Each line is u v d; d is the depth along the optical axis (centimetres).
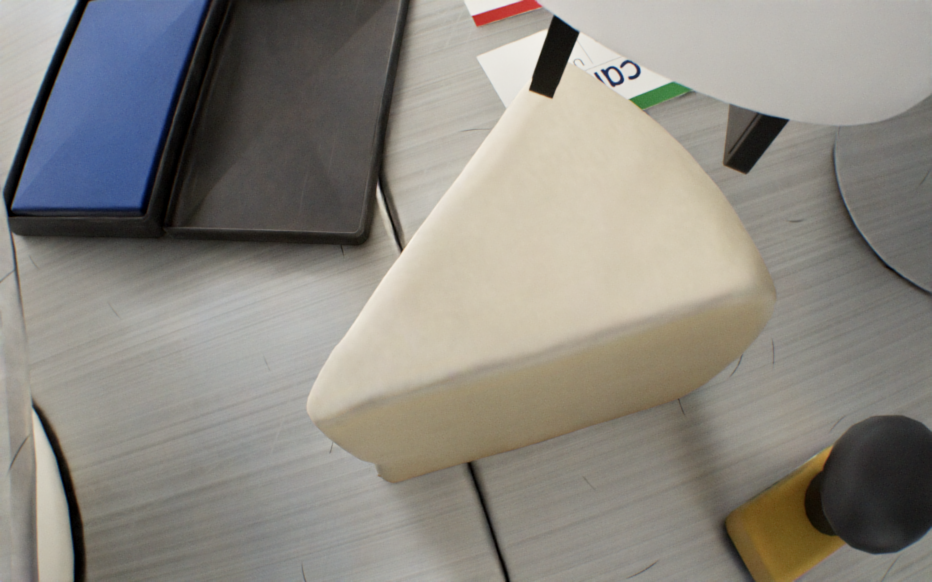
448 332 14.8
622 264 14.9
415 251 15.4
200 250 25.9
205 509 23.0
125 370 24.8
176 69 26.9
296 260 25.3
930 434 14.3
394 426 16.3
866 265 23.1
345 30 27.8
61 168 26.2
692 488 21.6
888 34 7.4
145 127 26.2
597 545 21.4
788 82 8.5
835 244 23.5
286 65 27.6
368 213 24.8
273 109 27.0
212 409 24.0
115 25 28.2
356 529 22.3
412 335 14.9
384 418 15.6
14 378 11.9
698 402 22.4
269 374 24.2
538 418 19.5
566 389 17.4
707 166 24.8
